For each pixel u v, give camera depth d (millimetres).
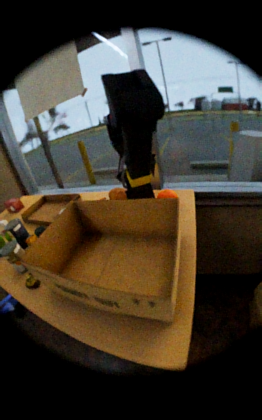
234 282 967
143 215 399
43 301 302
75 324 251
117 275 345
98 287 190
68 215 418
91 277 348
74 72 570
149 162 325
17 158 1027
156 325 235
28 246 497
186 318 234
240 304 807
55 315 270
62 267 376
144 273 336
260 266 820
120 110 203
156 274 328
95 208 429
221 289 955
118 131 446
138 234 446
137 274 337
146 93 203
